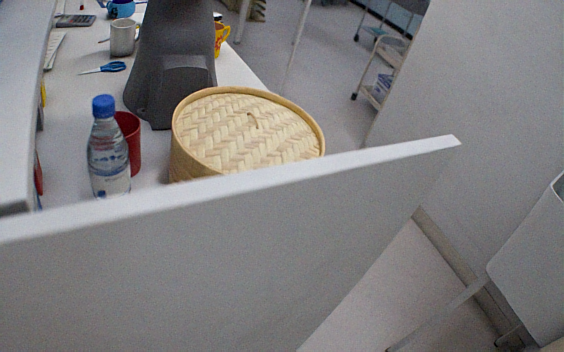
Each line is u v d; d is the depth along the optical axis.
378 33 3.872
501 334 1.440
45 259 0.230
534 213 0.712
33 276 0.234
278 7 4.318
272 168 0.330
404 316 1.445
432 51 1.615
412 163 0.437
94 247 0.252
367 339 1.323
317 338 1.282
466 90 1.499
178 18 0.631
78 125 0.652
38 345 0.313
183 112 0.564
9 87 0.313
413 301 1.518
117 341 0.399
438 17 1.524
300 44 3.447
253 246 0.381
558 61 1.036
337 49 3.636
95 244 0.251
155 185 0.599
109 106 0.391
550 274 0.670
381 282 1.560
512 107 1.299
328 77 3.014
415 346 1.337
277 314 0.629
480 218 1.552
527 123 1.246
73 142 0.614
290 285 0.538
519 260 0.763
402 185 0.472
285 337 0.830
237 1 3.684
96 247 0.254
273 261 0.437
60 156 0.579
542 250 0.692
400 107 1.886
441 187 1.741
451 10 1.445
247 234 0.355
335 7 5.188
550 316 0.668
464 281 1.658
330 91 2.819
